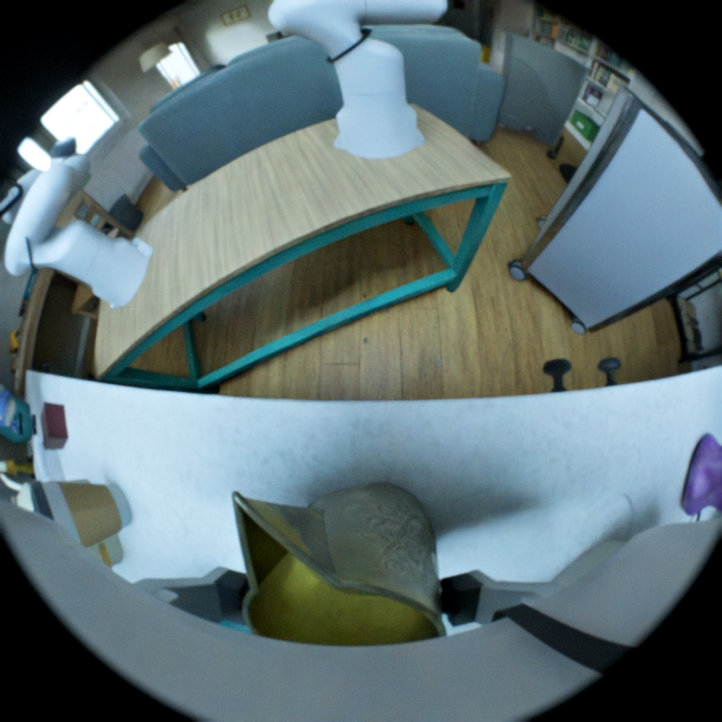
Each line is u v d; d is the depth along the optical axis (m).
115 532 0.102
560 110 0.553
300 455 0.125
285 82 0.544
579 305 0.657
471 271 0.879
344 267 0.943
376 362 0.860
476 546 0.103
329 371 0.874
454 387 0.812
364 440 0.123
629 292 0.421
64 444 0.159
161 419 0.141
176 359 0.977
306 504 0.120
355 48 0.144
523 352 0.799
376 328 0.882
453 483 0.113
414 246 0.925
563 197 0.573
